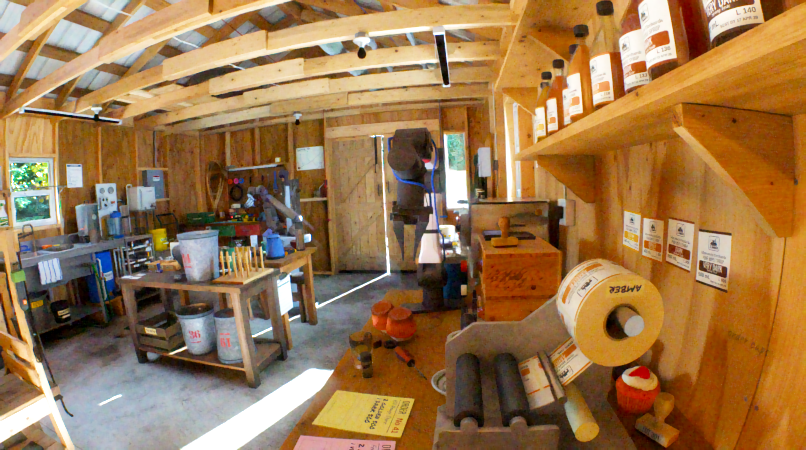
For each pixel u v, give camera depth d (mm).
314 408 535
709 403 360
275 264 2486
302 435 463
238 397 1912
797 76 137
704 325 399
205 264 2043
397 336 772
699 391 389
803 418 195
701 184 411
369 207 5012
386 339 819
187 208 5062
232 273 2207
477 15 1929
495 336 470
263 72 2760
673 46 273
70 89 2514
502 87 1436
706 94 217
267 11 3715
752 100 209
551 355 449
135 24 1559
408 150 635
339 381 626
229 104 3537
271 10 3739
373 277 4909
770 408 245
